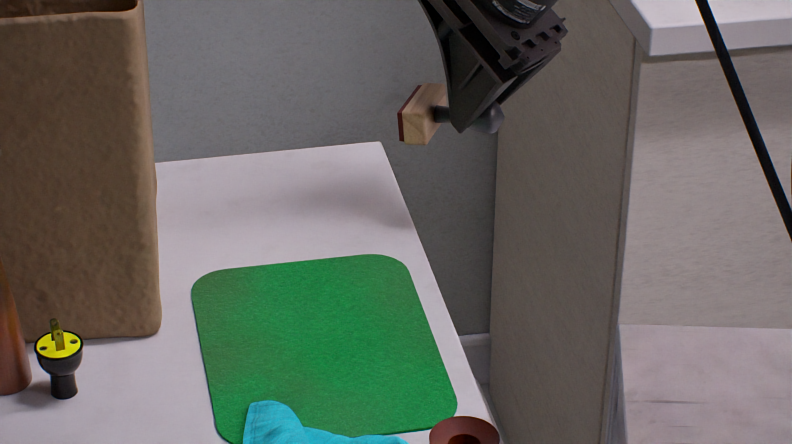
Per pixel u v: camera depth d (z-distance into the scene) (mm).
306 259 1368
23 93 1163
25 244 1226
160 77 2131
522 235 2178
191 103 2158
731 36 1641
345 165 1486
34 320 1261
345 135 2225
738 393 1230
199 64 2132
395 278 1342
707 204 1771
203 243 1386
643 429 1198
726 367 1256
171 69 2128
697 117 1712
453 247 2348
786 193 1783
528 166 2114
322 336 1280
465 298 2397
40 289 1248
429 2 1318
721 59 1097
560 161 1972
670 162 1734
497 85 1299
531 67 1318
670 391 1232
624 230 1772
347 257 1366
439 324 1297
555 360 2083
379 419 1201
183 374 1245
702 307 1841
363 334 1282
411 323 1294
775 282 1842
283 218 1416
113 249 1237
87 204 1216
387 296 1322
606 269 1840
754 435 1192
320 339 1277
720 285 1830
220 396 1221
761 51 1686
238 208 1429
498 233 2303
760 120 1729
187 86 2145
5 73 1154
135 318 1269
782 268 1834
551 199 2027
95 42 1150
